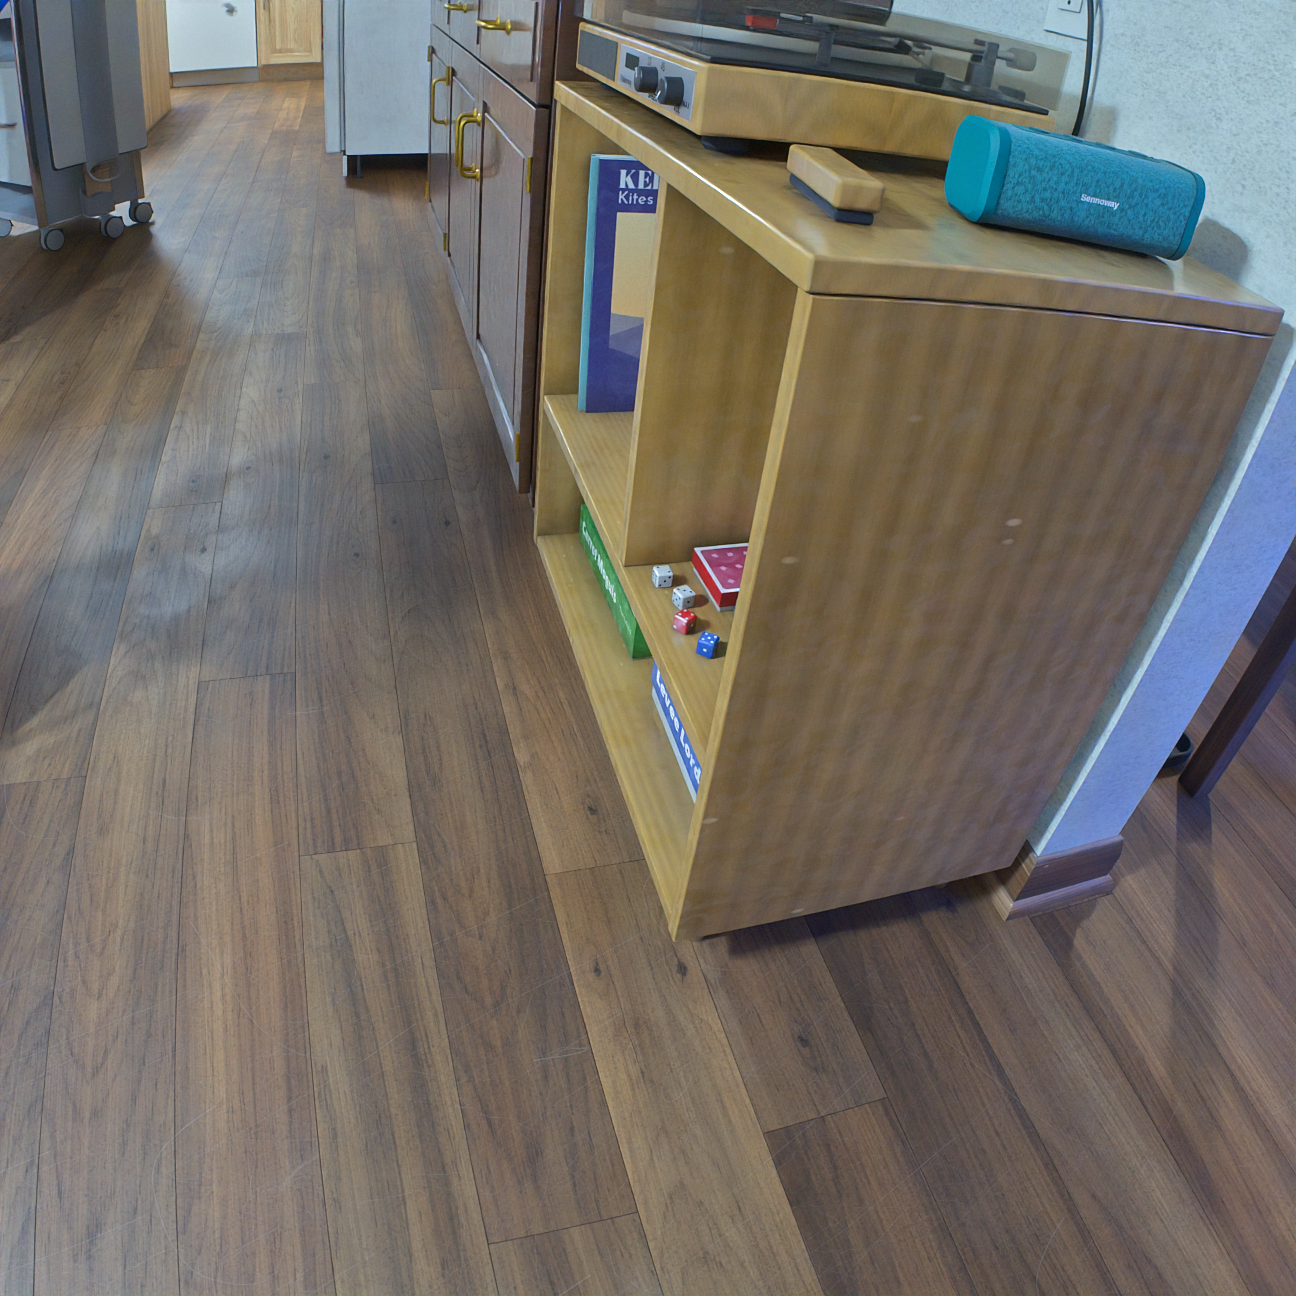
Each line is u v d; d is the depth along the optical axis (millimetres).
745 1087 830
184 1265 637
